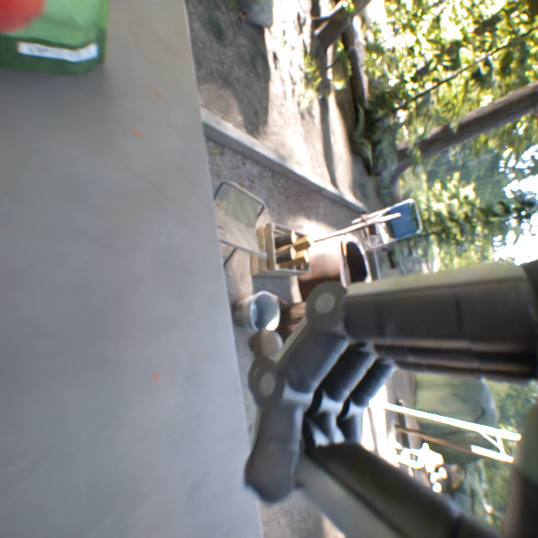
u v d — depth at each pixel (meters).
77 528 0.111
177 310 0.168
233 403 0.193
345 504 0.057
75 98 0.139
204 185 0.207
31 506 0.101
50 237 0.120
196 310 0.180
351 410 0.091
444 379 4.725
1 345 0.102
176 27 0.212
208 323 0.187
